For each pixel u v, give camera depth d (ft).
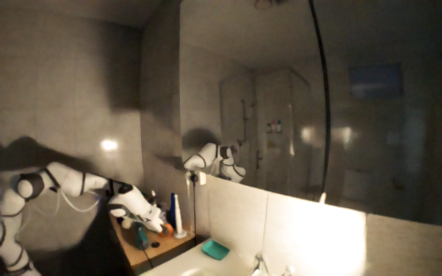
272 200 1.531
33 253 2.280
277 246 1.470
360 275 0.804
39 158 2.660
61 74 2.926
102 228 3.639
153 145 3.769
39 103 2.629
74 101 3.215
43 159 2.726
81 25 3.070
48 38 2.567
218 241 2.190
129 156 4.285
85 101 3.408
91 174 2.028
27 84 2.392
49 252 2.562
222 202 2.102
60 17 2.656
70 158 3.188
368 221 0.837
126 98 4.169
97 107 3.634
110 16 3.326
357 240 0.882
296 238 1.311
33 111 2.544
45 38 2.516
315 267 1.127
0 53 1.852
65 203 3.031
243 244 1.844
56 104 2.914
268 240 1.561
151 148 3.888
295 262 1.294
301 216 1.287
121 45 3.910
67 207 3.056
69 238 2.984
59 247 2.765
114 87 3.910
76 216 3.190
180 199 2.981
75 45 3.060
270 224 1.547
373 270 0.735
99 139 3.703
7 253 1.059
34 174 1.388
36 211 2.510
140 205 2.009
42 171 1.610
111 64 3.788
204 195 2.397
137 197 1.981
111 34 3.665
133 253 2.005
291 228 1.359
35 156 2.595
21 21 2.032
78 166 3.325
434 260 0.413
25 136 2.434
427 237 0.489
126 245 2.168
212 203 2.263
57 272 1.649
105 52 3.629
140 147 4.514
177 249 2.352
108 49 3.673
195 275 1.634
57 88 2.897
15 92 2.217
